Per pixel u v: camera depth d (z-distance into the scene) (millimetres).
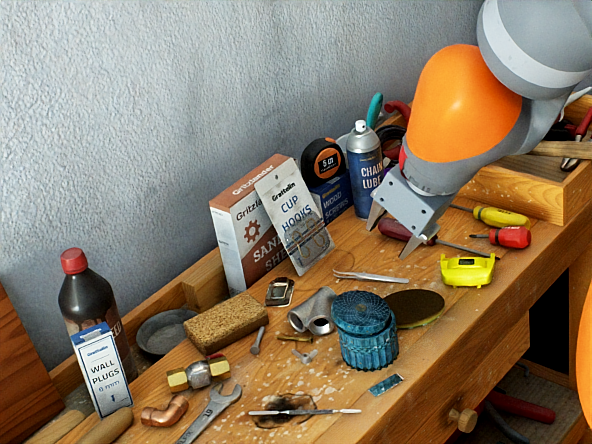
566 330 2512
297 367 1429
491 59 1082
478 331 1475
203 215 1717
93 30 1443
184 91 1603
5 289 1447
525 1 1019
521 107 1216
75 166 1482
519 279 1534
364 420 1324
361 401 1354
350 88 1930
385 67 1996
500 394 1925
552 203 1602
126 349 1467
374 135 1639
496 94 1184
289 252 1594
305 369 1423
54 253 1496
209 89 1649
